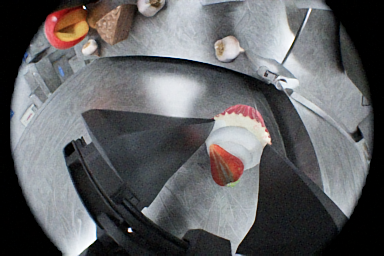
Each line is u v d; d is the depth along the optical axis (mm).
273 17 110
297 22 91
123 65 278
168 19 163
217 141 84
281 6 82
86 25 134
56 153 93
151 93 203
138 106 178
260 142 76
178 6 137
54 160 85
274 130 188
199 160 137
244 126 77
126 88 206
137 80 227
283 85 128
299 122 151
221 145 78
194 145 67
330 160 97
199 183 119
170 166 52
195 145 68
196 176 124
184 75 260
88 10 100
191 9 141
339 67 103
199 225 88
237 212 99
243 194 114
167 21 167
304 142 131
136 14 148
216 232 84
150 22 168
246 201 108
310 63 162
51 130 110
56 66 421
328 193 58
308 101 173
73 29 104
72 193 73
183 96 208
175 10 145
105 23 117
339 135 171
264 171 58
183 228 85
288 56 182
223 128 82
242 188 118
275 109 237
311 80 197
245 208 102
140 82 223
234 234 82
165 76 248
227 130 78
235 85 268
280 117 213
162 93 206
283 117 202
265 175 55
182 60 327
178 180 118
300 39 130
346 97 144
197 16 153
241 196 112
